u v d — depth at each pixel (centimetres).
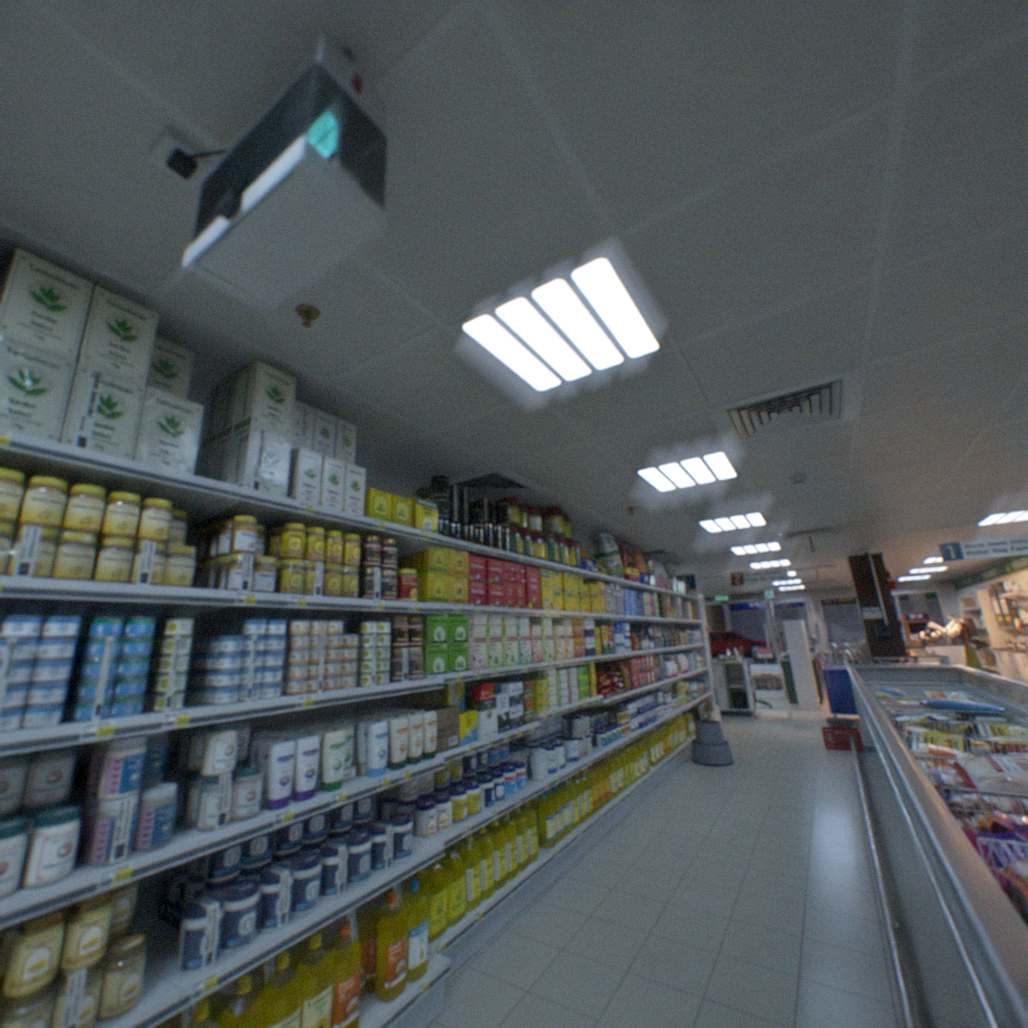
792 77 91.1
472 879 215.2
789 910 233.1
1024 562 720.8
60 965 102.6
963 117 99.6
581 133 99.7
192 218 115.5
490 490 330.6
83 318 124.0
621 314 154.9
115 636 118.0
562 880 271.0
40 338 115.9
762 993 180.4
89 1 76.7
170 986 116.0
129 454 127.0
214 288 137.9
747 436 258.5
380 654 186.7
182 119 93.9
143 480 131.2
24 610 141.0
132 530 125.1
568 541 382.4
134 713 118.1
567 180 109.8
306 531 171.9
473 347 170.1
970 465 320.1
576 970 197.0
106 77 86.7
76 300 123.4
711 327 164.6
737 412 231.3
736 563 731.7
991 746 260.7
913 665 515.5
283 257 84.8
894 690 464.5
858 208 120.2
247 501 153.1
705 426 243.3
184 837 124.4
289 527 164.9
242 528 149.7
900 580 1116.8
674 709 526.8
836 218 122.9
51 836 102.5
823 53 87.5
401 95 91.5
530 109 94.8
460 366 181.8
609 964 199.8
